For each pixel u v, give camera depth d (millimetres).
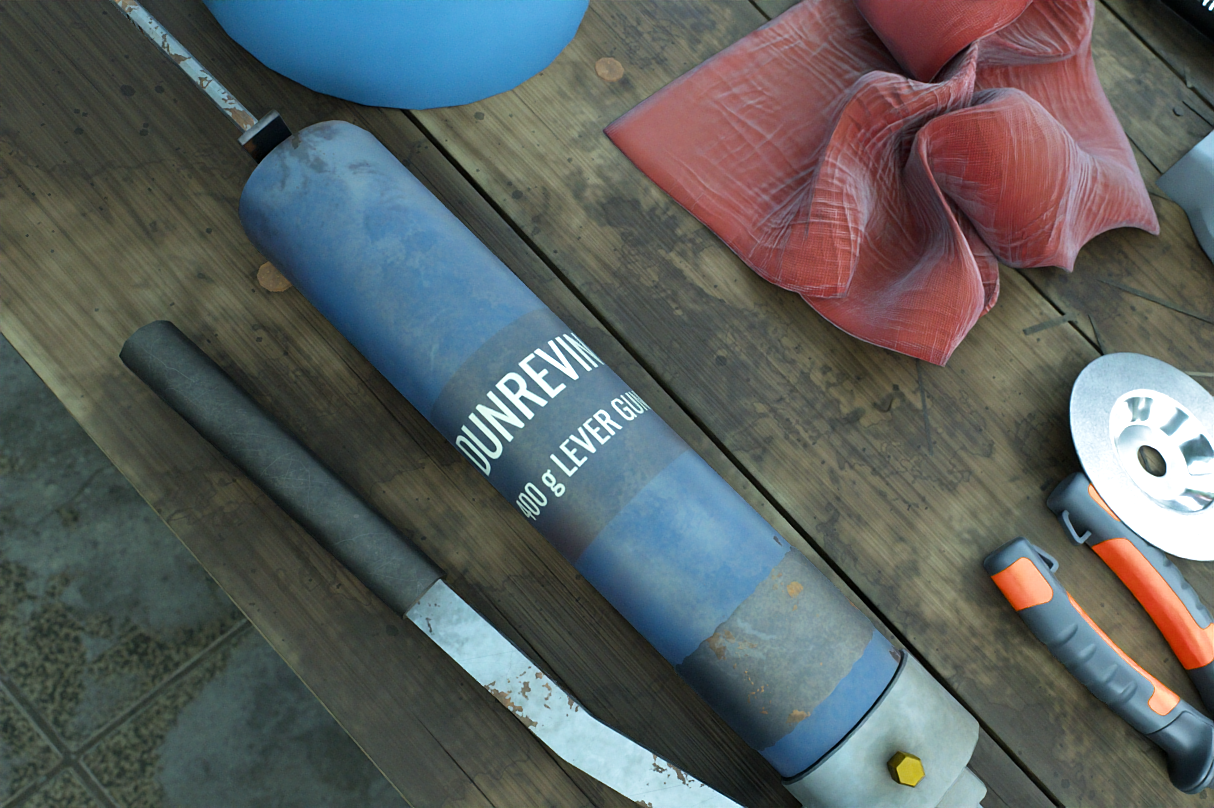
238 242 377
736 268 425
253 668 1110
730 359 410
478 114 420
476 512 365
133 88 387
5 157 366
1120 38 530
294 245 333
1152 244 487
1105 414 427
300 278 339
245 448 333
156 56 394
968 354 439
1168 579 400
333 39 374
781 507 395
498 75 413
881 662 324
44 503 1114
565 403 324
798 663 314
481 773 336
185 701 1083
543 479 323
